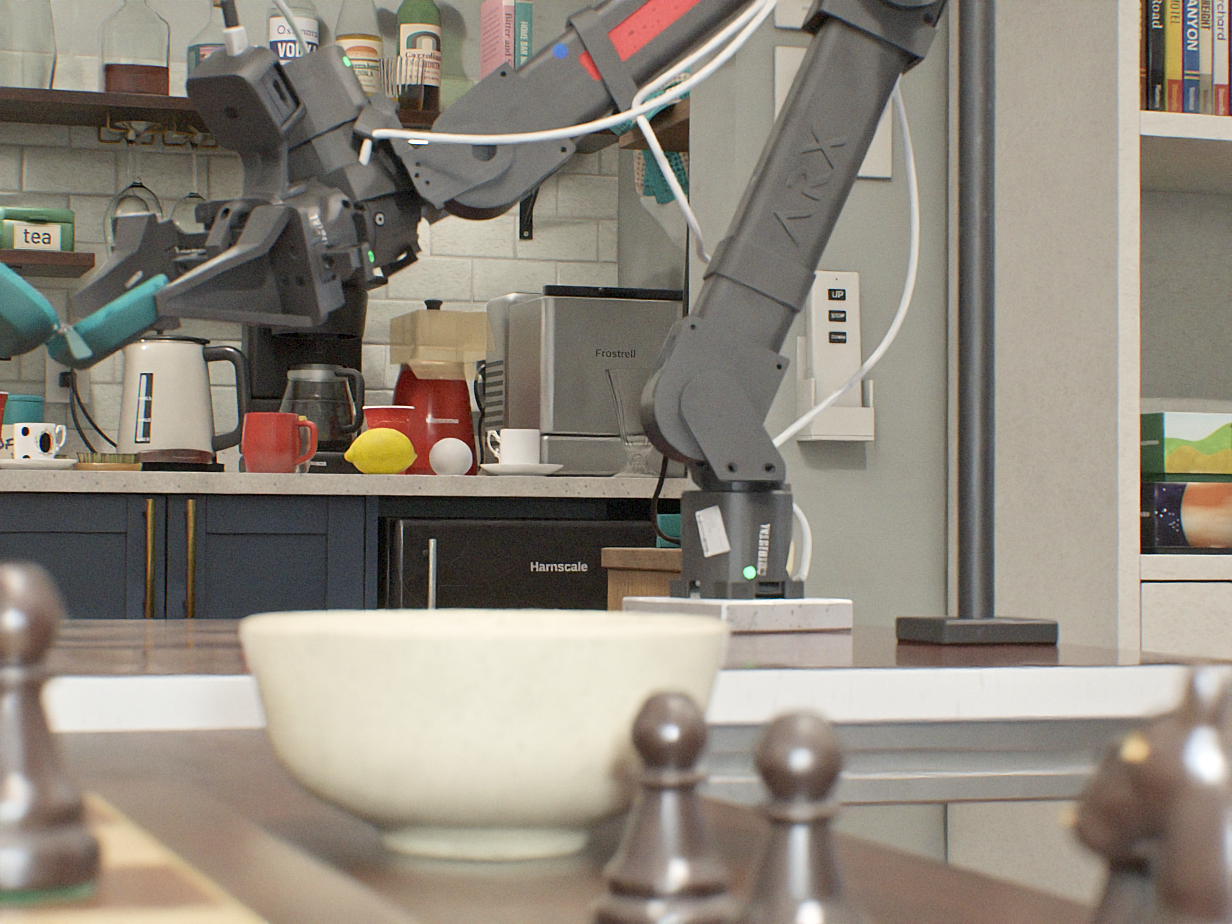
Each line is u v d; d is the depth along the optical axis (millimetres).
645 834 400
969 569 1247
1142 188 2420
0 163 4205
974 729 1034
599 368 4083
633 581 2702
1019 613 2242
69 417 4229
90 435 4228
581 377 4072
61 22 4251
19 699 314
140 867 339
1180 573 2101
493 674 482
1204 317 2459
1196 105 2144
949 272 2383
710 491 1385
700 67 2431
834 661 1060
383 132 1354
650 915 393
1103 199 2114
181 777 676
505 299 4253
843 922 350
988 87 1255
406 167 1356
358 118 1375
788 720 355
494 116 1369
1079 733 1047
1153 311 2441
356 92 1373
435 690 483
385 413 3985
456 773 487
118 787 445
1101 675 1039
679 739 399
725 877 400
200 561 3729
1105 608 2101
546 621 575
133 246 1311
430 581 3765
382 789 493
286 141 1325
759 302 1387
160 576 3710
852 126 1396
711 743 1002
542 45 4513
